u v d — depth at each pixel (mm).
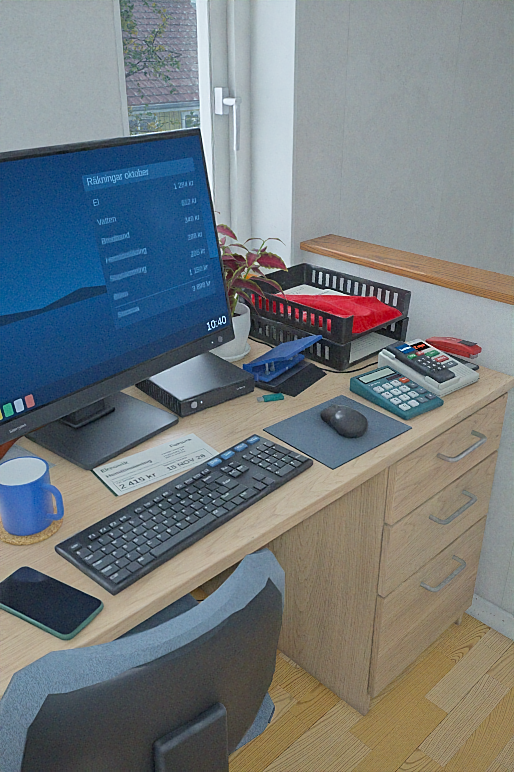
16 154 1042
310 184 1890
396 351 1533
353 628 1554
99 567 971
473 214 2539
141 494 1156
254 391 1493
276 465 1204
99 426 1333
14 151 1041
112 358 1215
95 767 814
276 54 1738
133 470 1220
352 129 1937
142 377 1272
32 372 1100
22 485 1007
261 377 1491
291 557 1639
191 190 1312
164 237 1274
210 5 1707
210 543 1044
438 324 1708
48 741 765
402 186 2183
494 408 1540
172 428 1352
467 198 2475
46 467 1050
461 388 1505
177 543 1018
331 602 1582
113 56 1380
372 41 1882
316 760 1531
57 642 874
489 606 1854
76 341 1155
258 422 1373
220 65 1781
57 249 1110
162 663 767
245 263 1607
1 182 1028
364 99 1933
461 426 1451
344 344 1705
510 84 2434
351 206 2040
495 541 1789
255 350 1689
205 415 1398
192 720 860
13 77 1260
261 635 901
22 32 1246
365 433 1328
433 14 2024
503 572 1801
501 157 2549
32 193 1067
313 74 1769
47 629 883
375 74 1932
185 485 1150
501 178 2598
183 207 1302
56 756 781
